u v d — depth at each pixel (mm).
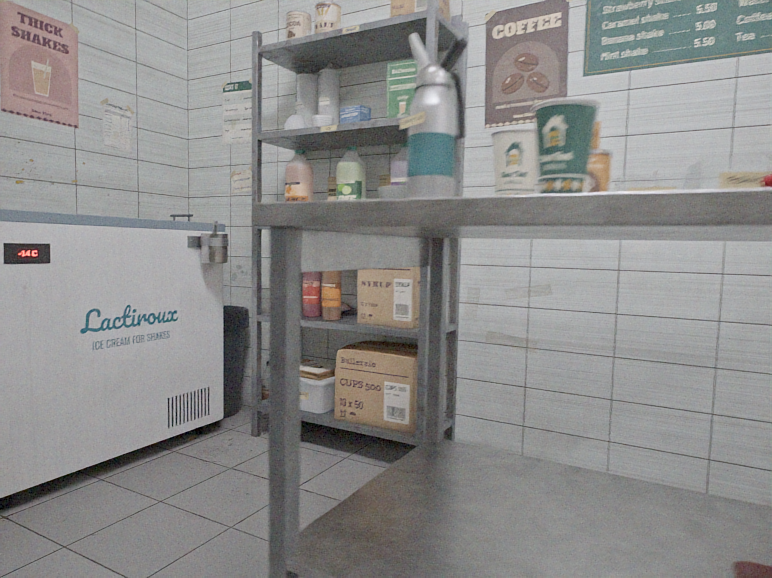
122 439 1887
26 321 1587
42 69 2150
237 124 2623
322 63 2251
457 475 1306
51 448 1673
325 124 2088
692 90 1693
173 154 2721
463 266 2099
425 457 1415
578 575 913
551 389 1962
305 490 1781
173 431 2078
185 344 2105
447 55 869
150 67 2577
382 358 1977
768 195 558
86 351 1754
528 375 2000
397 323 1955
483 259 2058
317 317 2188
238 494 1742
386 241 1276
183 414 2115
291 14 2118
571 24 1855
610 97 1809
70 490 1745
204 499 1703
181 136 2757
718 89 1660
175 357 2067
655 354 1789
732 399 1690
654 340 1788
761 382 1650
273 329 922
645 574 920
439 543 1003
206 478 1856
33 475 1630
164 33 2634
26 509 1616
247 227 2632
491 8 1986
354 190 2059
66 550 1406
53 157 2208
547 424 1977
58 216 1650
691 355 1738
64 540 1453
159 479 1840
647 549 998
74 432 1734
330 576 896
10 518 1561
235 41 2599
